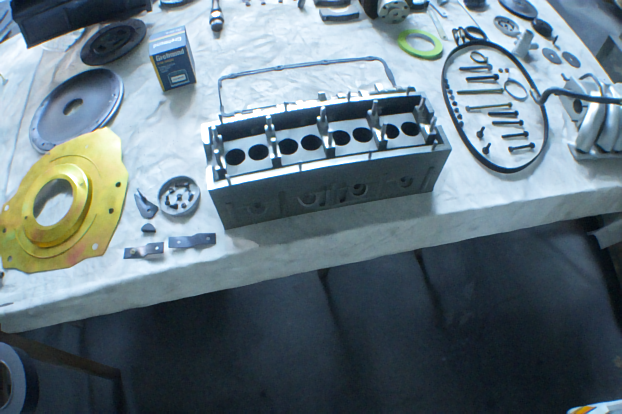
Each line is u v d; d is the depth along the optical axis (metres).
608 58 1.131
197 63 0.886
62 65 0.914
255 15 0.953
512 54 0.903
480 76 0.873
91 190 0.751
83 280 0.703
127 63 0.897
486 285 1.535
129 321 1.469
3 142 0.823
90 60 0.885
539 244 1.598
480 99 0.860
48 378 1.382
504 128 0.833
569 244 1.602
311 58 0.889
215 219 0.745
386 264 1.557
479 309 1.503
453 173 0.786
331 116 0.707
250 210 0.693
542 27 0.959
